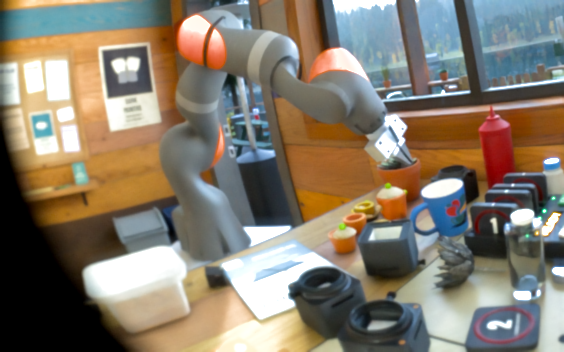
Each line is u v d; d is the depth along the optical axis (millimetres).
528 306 410
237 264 649
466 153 1079
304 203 1611
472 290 505
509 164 884
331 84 775
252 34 840
